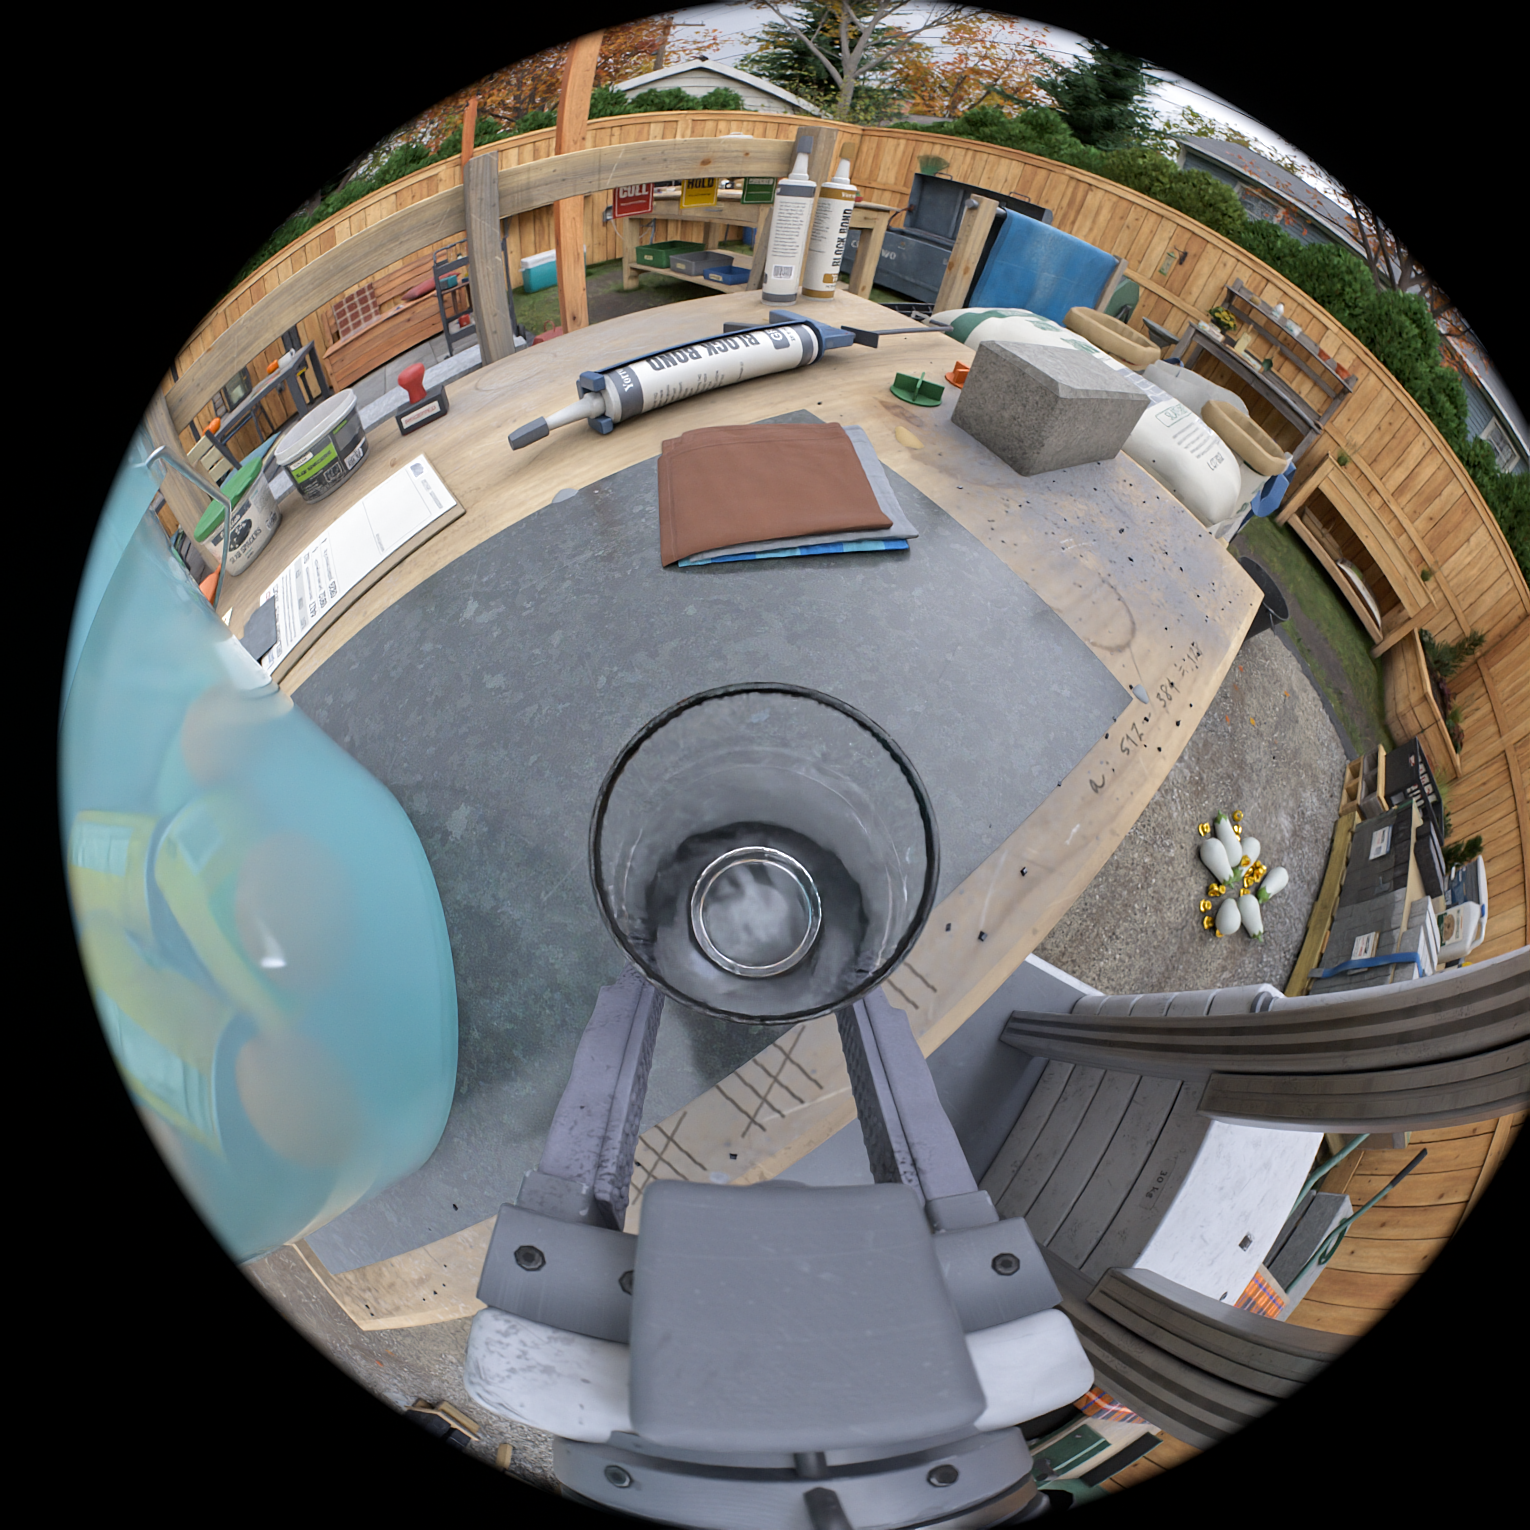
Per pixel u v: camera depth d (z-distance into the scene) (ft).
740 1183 0.558
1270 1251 1.765
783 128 5.775
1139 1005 1.935
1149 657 1.058
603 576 0.889
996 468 1.242
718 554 0.918
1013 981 2.476
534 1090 0.552
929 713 0.881
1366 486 5.568
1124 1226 1.047
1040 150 5.519
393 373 5.497
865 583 0.971
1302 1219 1.781
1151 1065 1.271
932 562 1.027
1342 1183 2.016
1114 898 3.540
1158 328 6.722
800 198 1.071
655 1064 0.607
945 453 1.228
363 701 0.708
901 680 0.898
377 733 0.694
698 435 1.072
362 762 0.668
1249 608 1.292
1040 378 0.992
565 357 1.272
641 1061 0.317
